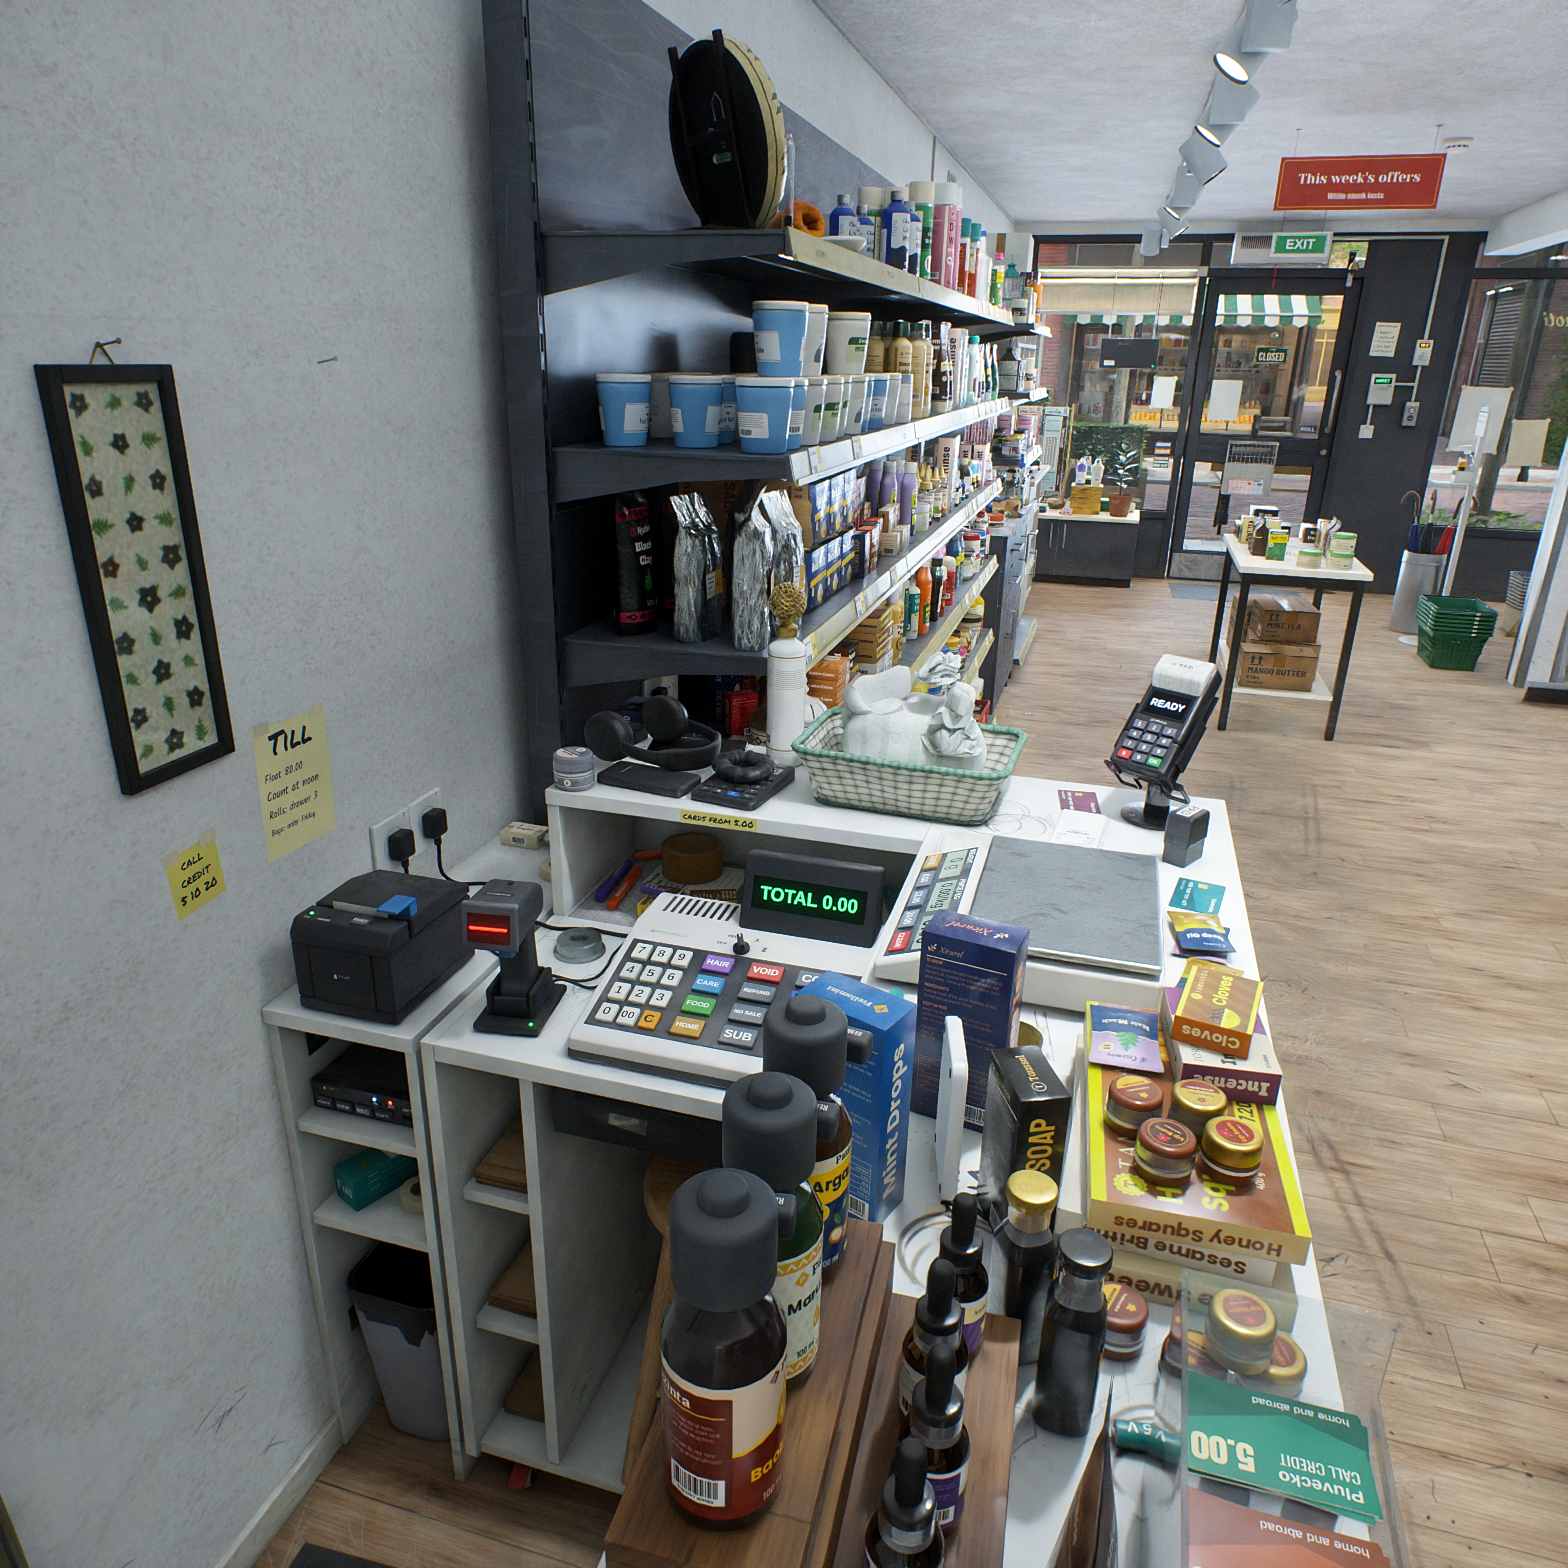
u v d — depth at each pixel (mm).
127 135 1081
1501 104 4104
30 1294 1133
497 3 1516
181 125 1139
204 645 1238
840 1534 539
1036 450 5983
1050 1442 642
